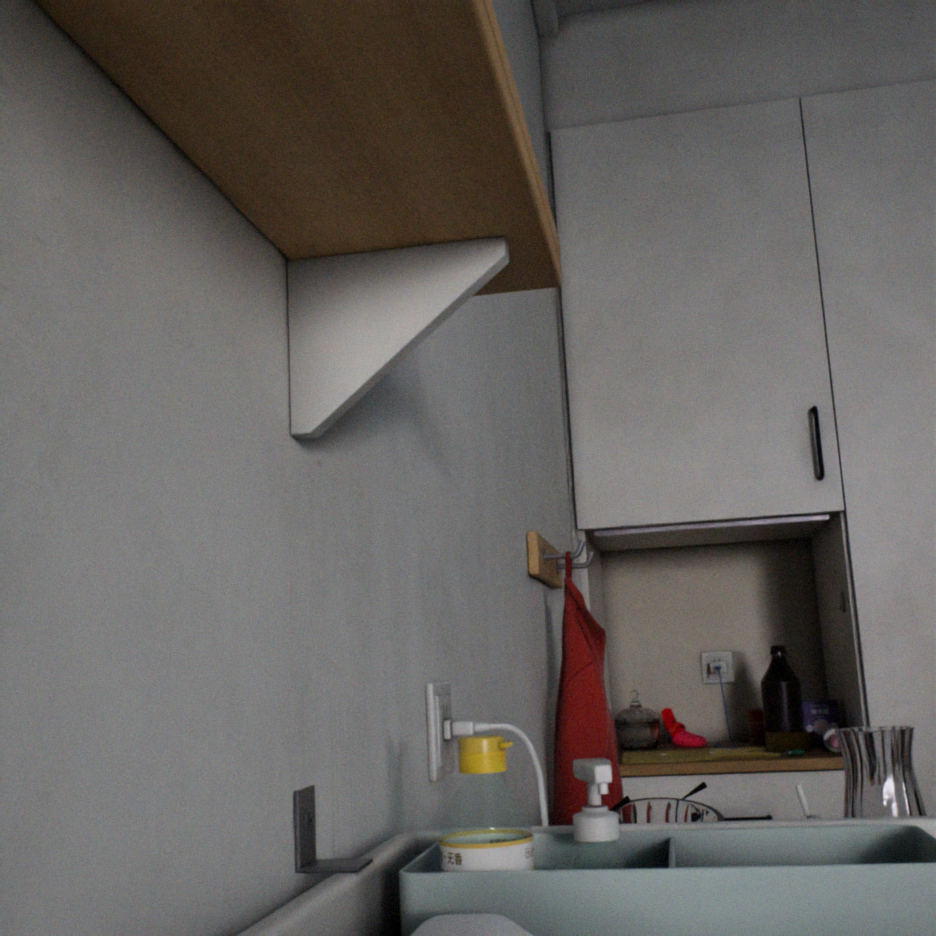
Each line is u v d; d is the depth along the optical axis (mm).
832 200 2641
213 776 530
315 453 728
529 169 603
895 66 2683
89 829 417
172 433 516
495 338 1620
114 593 450
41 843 386
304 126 529
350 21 446
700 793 2474
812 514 2563
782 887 573
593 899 589
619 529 2653
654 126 2752
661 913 581
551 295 2631
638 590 3152
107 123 477
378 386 909
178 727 498
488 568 1388
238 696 568
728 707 3056
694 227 2691
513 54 2208
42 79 427
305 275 694
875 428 2536
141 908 451
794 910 570
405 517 966
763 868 576
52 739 398
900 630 2455
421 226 655
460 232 667
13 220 400
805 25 2741
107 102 479
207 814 520
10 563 381
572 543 2650
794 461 2556
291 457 680
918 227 2594
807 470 2548
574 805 1717
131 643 461
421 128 537
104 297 462
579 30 2848
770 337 2614
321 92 499
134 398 481
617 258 2713
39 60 426
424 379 1094
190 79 482
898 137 2637
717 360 2627
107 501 451
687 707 3075
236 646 571
